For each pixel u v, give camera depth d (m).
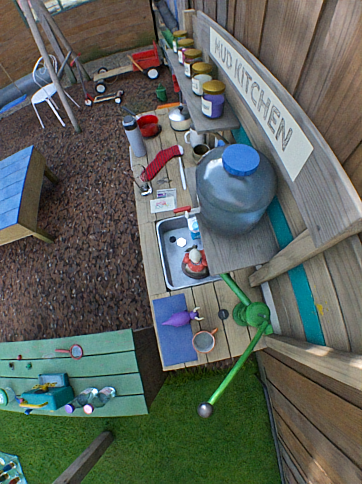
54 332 1.396
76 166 1.898
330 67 0.229
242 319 0.710
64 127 2.149
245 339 0.767
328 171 0.229
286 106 0.269
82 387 0.746
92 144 1.984
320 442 0.462
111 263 1.548
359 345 0.276
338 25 0.170
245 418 1.149
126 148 1.917
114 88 2.344
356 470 0.271
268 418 1.137
